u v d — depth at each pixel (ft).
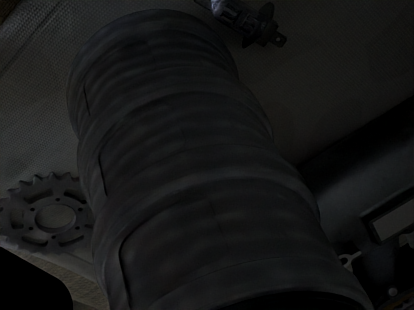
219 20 0.822
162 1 0.815
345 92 1.025
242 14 0.816
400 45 0.973
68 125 0.940
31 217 1.060
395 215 0.923
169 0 0.817
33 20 0.792
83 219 1.096
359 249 0.926
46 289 0.317
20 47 0.818
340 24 0.914
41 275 0.318
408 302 1.686
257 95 0.984
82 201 1.070
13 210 1.054
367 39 0.948
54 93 0.888
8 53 0.820
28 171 0.994
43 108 0.904
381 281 1.222
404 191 0.919
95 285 1.292
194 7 0.834
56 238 1.119
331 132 1.093
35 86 0.871
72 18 0.803
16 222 1.079
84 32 0.823
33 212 1.051
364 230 0.943
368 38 0.947
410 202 0.915
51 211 1.079
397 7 0.914
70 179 1.011
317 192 0.954
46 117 0.918
